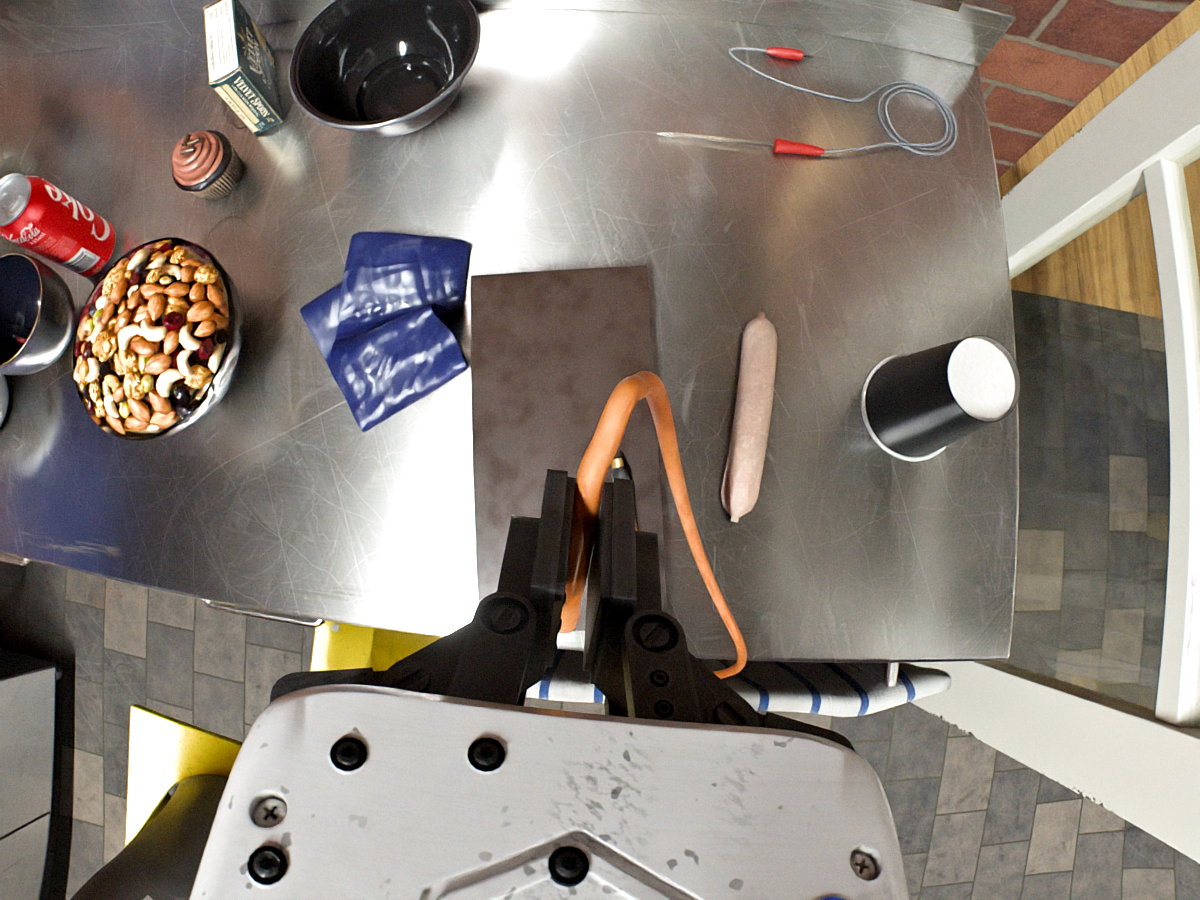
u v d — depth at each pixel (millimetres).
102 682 1334
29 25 533
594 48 555
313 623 593
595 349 495
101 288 416
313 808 73
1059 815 1272
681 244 526
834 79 550
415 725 85
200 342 427
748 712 117
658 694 112
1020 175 1503
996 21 486
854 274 522
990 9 477
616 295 501
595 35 557
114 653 1345
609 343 496
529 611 123
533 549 145
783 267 523
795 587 488
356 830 71
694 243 526
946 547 490
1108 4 470
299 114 550
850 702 534
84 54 571
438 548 494
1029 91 615
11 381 517
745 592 488
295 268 527
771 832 79
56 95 564
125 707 1326
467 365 494
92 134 555
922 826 1280
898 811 1288
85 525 497
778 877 74
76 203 471
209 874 63
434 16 512
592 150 539
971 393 400
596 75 551
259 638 1354
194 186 500
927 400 419
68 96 563
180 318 416
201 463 504
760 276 522
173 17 538
